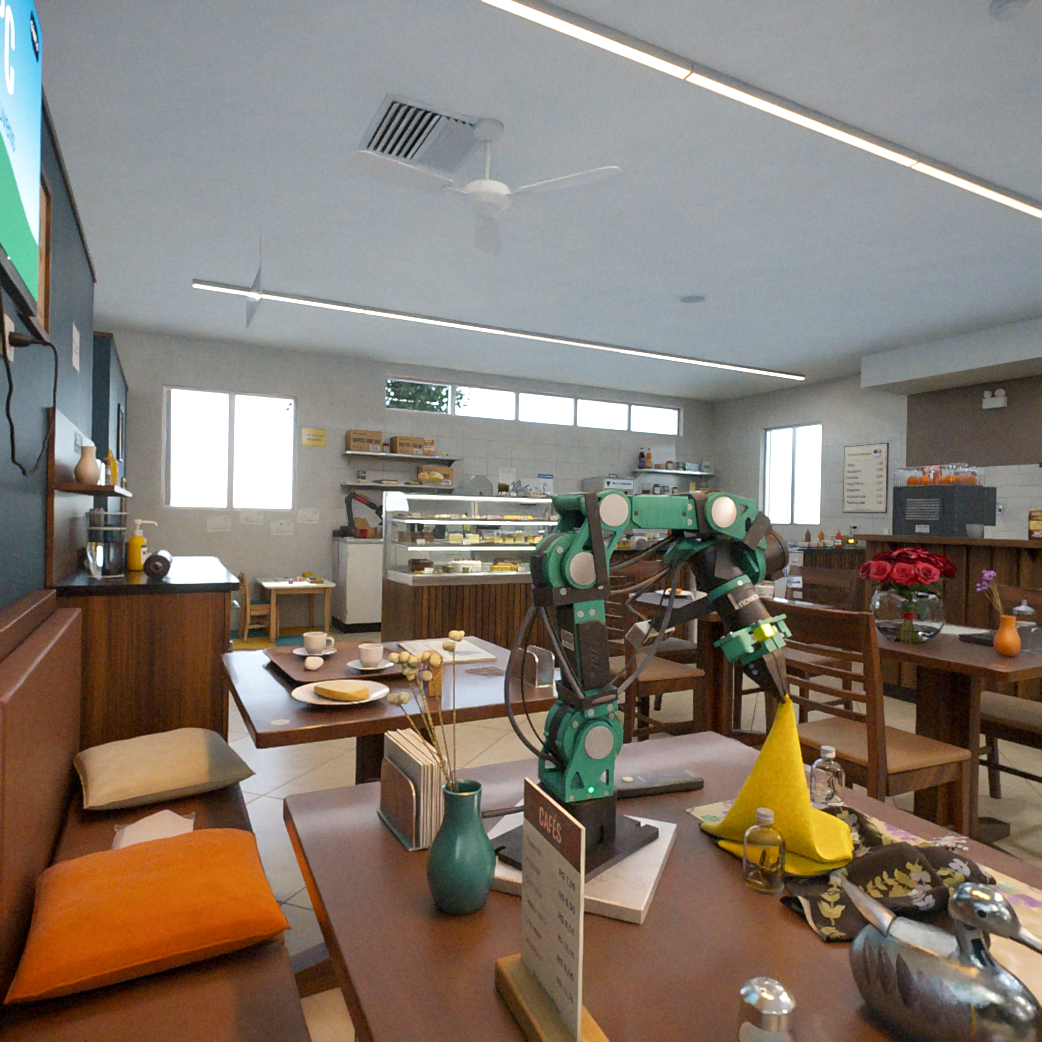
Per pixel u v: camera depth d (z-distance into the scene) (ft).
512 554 26.418
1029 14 7.130
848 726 7.780
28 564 5.839
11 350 4.865
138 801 5.209
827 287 15.550
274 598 19.949
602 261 14.248
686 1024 1.822
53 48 7.967
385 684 5.374
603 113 9.029
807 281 15.188
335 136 9.712
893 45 7.634
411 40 7.711
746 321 18.334
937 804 7.834
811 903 2.313
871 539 15.112
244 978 3.413
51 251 6.274
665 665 10.820
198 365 21.480
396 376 24.597
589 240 13.181
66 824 5.039
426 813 2.726
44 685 4.286
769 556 2.920
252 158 10.366
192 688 7.270
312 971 5.455
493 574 16.429
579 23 7.266
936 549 14.221
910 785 6.634
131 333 20.648
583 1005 1.885
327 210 12.101
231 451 22.171
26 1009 3.179
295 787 9.573
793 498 27.384
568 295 16.480
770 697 7.547
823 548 21.806
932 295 15.949
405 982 1.963
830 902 2.329
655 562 13.737
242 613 20.498
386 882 2.493
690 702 14.436
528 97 8.717
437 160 10.258
